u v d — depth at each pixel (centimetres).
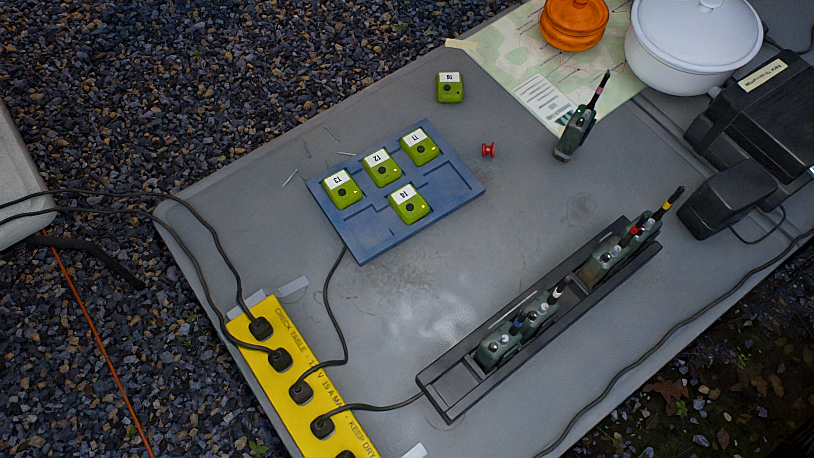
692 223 97.4
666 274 95.9
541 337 84.5
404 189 99.3
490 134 108.8
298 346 86.4
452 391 84.8
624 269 89.6
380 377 87.9
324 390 83.4
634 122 110.3
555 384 87.5
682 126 109.9
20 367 161.8
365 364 88.8
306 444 80.1
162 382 160.4
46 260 176.7
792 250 98.1
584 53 118.1
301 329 91.3
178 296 170.9
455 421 85.0
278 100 205.8
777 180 95.6
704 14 103.1
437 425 84.7
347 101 112.3
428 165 103.0
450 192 101.6
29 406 157.3
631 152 107.1
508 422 84.9
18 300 170.9
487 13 226.1
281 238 98.6
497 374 82.0
